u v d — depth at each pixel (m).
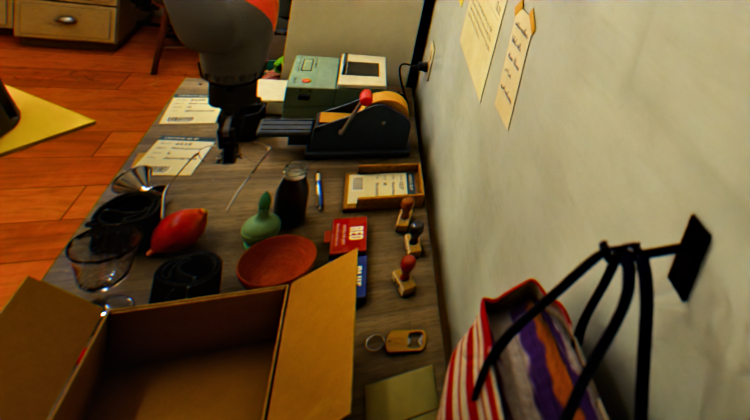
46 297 0.608
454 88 1.194
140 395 0.670
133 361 0.694
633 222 0.459
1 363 0.535
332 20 1.499
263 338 0.776
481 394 0.404
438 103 1.335
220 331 0.739
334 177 1.168
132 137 2.175
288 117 1.293
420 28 1.842
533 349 0.443
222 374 0.722
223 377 0.718
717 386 0.342
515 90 0.799
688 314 0.378
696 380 0.360
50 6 2.490
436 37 1.516
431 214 1.204
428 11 1.735
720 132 0.378
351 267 0.775
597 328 0.485
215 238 0.927
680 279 0.386
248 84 0.942
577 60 0.618
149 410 0.658
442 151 1.204
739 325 0.334
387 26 1.582
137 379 0.685
